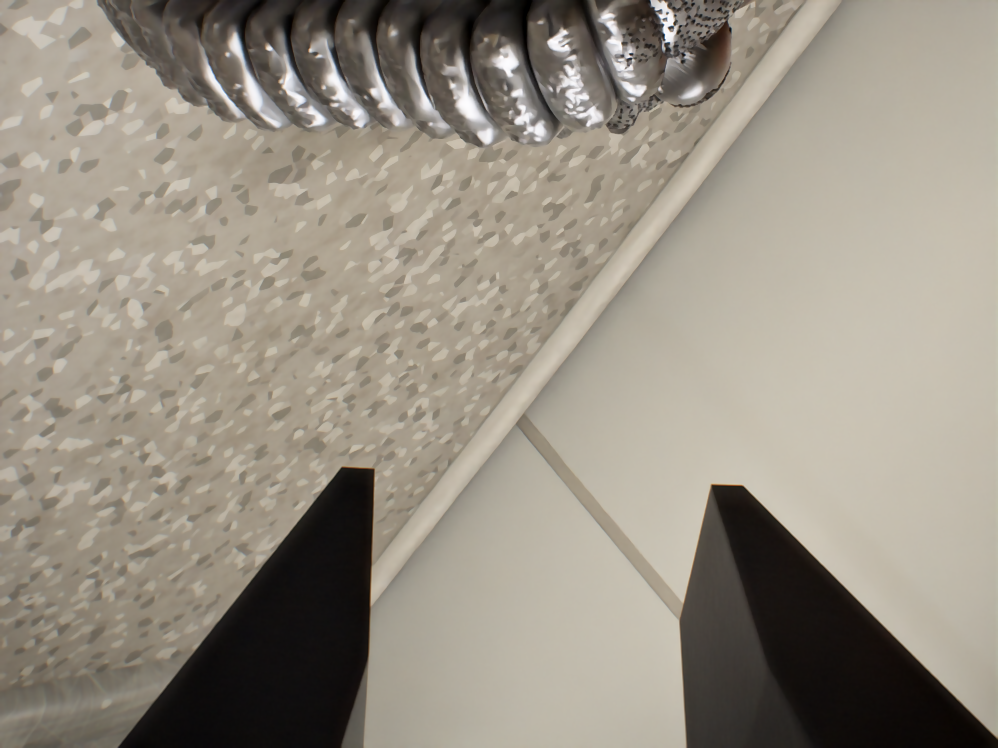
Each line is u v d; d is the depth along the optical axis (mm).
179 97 224
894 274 306
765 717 74
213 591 318
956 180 300
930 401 301
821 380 312
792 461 314
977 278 297
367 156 257
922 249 303
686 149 314
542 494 343
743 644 79
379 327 291
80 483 268
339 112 133
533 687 342
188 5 131
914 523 301
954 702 72
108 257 236
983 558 294
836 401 310
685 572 325
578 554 338
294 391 288
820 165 314
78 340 244
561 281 319
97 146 220
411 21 125
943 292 300
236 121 138
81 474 266
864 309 308
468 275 297
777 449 316
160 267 245
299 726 67
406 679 359
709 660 86
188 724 67
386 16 125
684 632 93
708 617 87
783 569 82
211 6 131
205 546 305
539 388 335
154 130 225
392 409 312
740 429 320
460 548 353
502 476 348
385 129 255
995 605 292
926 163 303
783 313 317
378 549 348
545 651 341
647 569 330
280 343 276
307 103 133
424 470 336
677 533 326
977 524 295
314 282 271
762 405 318
